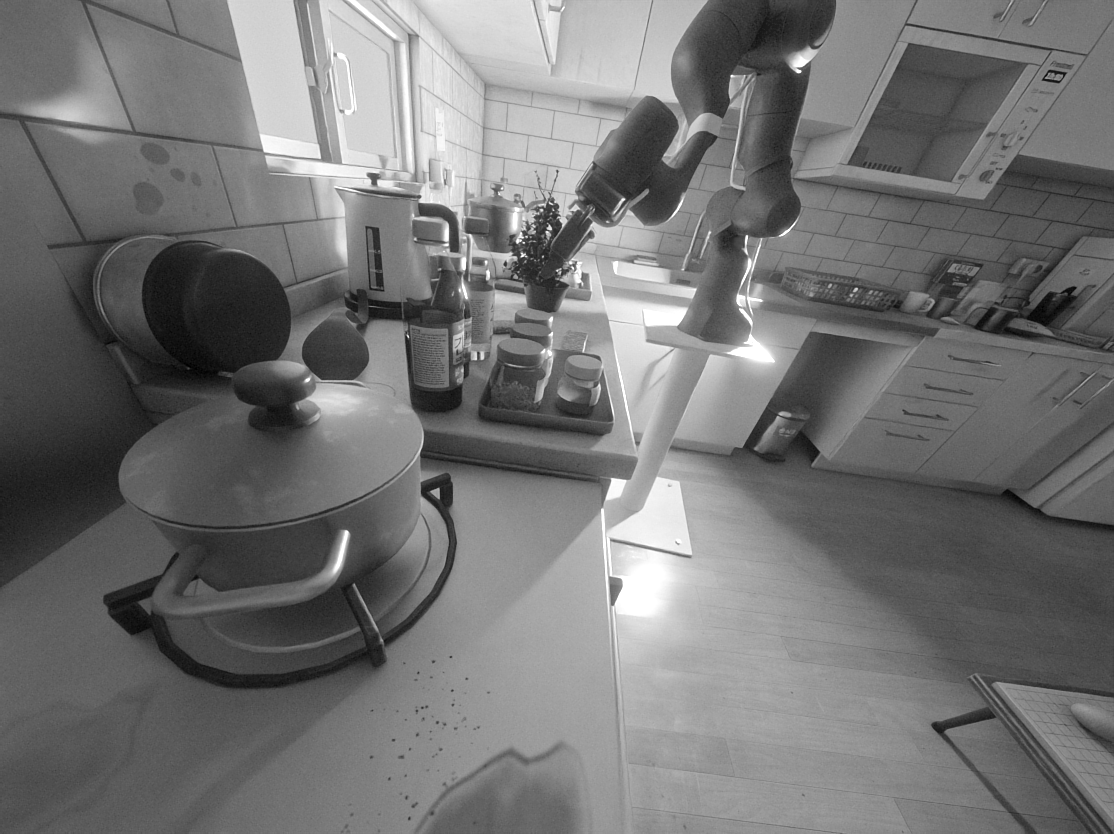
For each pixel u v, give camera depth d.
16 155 0.319
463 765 0.222
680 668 1.059
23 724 0.211
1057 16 1.172
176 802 0.194
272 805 0.198
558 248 0.609
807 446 2.242
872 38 1.226
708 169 1.701
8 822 0.182
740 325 1.065
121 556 0.300
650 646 1.100
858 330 1.548
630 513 1.537
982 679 0.899
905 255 1.847
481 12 0.902
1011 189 1.669
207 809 0.194
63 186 0.351
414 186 1.084
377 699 0.243
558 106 1.610
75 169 0.357
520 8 0.849
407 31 0.947
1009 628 1.327
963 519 1.836
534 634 0.292
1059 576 1.587
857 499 1.857
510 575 0.333
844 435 1.868
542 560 0.351
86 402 0.396
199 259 0.387
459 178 1.464
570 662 0.278
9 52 0.306
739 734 0.943
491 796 0.212
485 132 1.678
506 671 0.267
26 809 0.186
